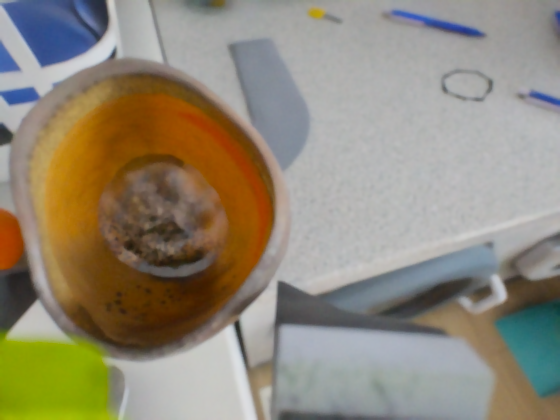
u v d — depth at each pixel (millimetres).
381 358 66
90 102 118
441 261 573
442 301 844
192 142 151
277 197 121
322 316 86
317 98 431
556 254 808
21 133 104
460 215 356
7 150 308
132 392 264
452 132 413
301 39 488
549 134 418
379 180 373
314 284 317
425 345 71
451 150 399
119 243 153
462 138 408
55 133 115
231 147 139
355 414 66
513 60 485
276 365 77
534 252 830
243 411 261
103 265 147
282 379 64
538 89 457
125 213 154
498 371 1134
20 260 311
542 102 439
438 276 571
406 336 74
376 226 345
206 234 159
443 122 420
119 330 124
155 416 257
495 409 1079
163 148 154
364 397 65
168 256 156
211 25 494
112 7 267
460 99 441
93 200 149
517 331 1196
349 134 404
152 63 110
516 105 440
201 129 142
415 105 433
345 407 66
